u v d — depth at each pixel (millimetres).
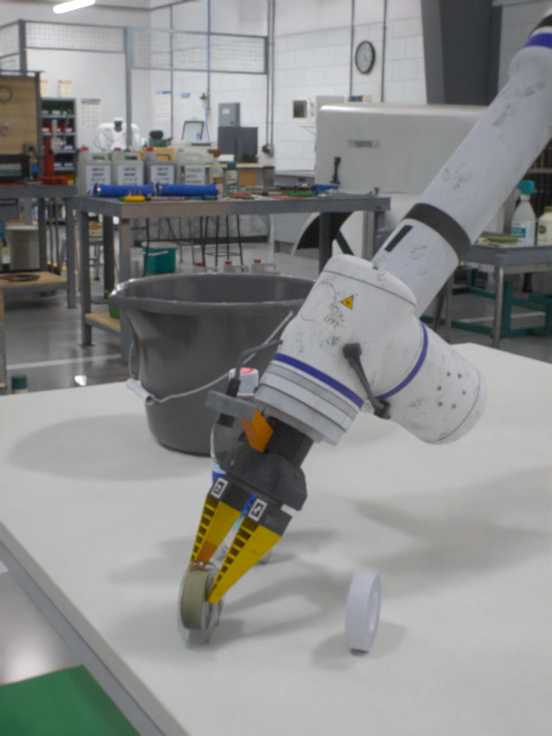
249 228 12528
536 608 1075
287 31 11892
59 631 1161
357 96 10651
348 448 1620
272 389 994
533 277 8955
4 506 1347
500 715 874
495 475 1499
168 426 1563
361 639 954
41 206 8122
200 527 1038
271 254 11426
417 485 1452
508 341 6725
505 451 1615
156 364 1535
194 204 5863
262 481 980
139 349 1564
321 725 856
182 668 945
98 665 1055
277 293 1748
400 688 916
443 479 1479
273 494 958
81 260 6295
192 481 1456
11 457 1551
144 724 957
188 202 5837
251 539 959
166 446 1615
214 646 987
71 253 7667
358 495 1409
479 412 1098
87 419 1763
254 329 1483
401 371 1026
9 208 7405
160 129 15086
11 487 1420
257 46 12518
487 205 1241
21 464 1519
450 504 1378
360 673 941
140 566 1167
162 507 1353
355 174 7628
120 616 1045
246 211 6042
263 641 998
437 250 1211
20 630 2733
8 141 7953
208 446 1546
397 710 880
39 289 7601
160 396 1553
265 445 997
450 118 6869
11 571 1316
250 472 1003
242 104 12969
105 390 1963
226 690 908
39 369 5747
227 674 936
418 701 895
